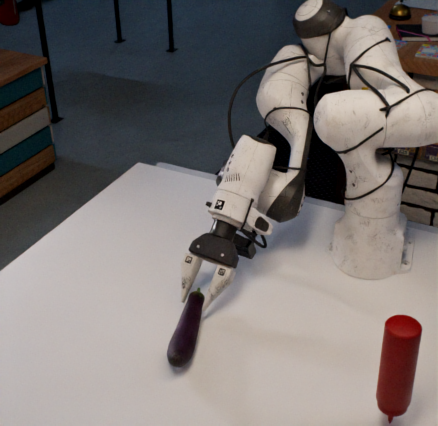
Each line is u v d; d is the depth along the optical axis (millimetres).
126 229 1739
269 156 1471
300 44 1694
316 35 1612
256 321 1454
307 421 1238
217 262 1458
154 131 4243
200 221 1762
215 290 1435
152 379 1328
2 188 3555
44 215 3510
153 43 5487
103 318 1472
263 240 1558
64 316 1479
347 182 1507
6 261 3203
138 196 1865
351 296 1513
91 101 4619
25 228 3419
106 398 1291
